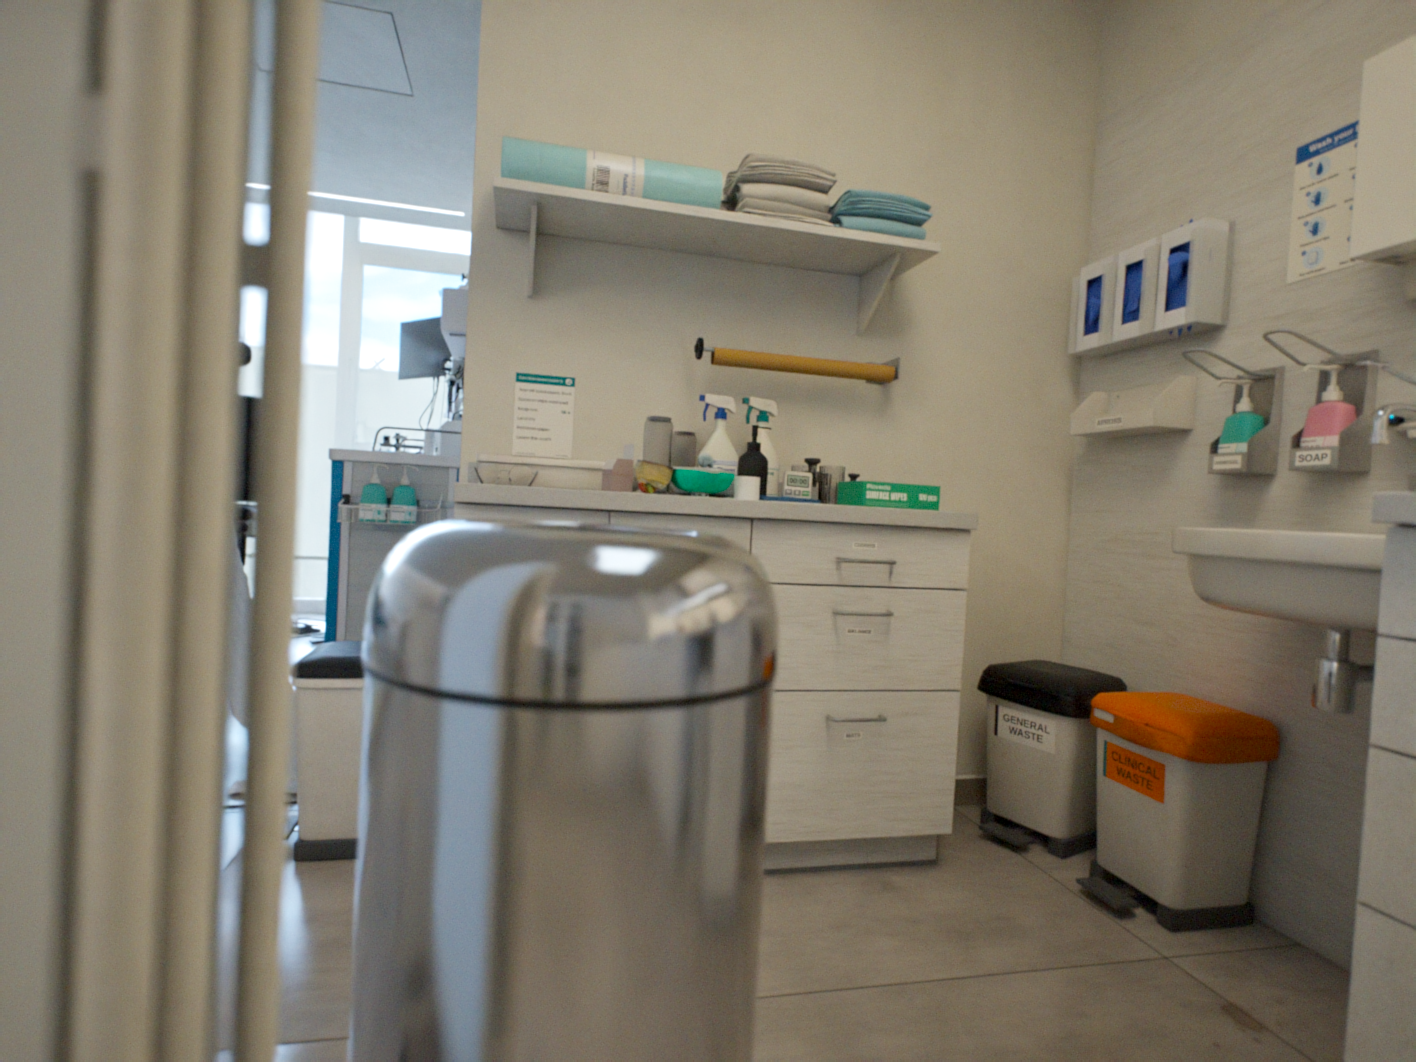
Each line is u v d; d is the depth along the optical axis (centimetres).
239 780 217.4
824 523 174.5
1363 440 153.3
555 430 201.2
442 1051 55.6
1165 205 207.0
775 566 172.2
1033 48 229.5
